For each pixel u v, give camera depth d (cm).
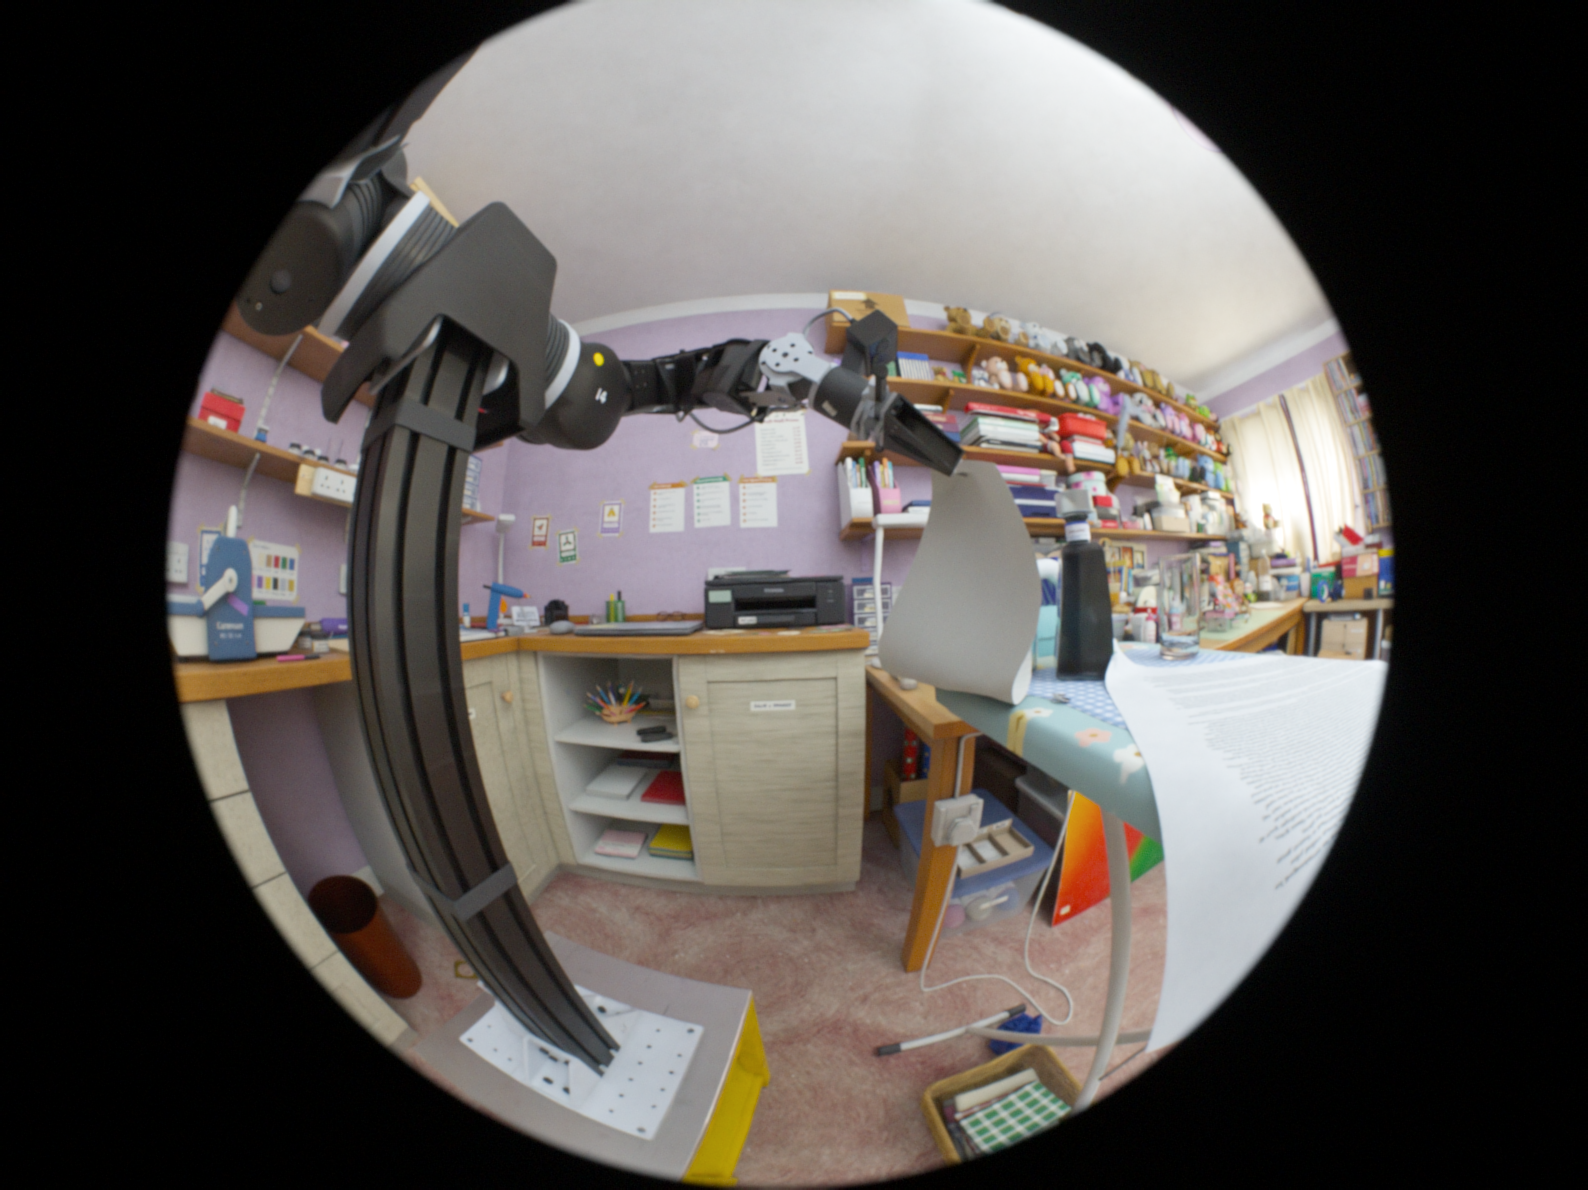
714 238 116.6
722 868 89.6
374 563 11.5
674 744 95.5
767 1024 42.8
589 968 27.4
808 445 155.9
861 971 59.2
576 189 74.1
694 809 90.7
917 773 138.5
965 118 44.9
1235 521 125.3
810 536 153.9
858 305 136.5
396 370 12.2
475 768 16.3
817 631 96.3
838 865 89.6
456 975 29.5
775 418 156.3
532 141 43.0
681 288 146.8
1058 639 28.9
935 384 135.2
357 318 7.5
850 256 129.5
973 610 30.0
